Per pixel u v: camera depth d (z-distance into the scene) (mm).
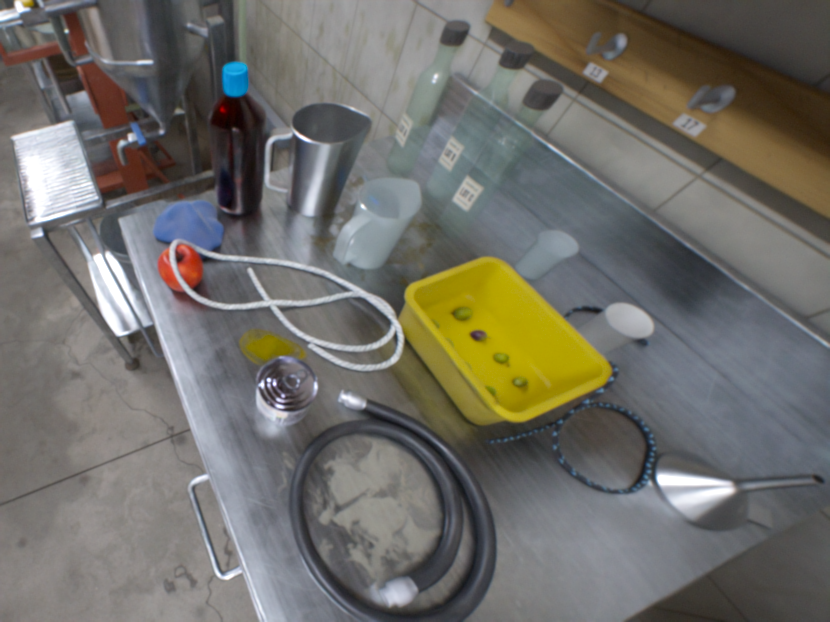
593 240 538
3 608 1100
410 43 725
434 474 413
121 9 611
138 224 634
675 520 386
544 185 573
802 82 343
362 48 847
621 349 481
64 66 1731
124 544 1167
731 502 363
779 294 406
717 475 372
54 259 874
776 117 358
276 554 388
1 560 1161
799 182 359
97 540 1176
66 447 1325
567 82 515
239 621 1058
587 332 468
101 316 1125
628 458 417
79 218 832
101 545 1168
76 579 1127
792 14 340
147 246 609
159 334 528
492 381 464
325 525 399
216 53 675
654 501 395
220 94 740
